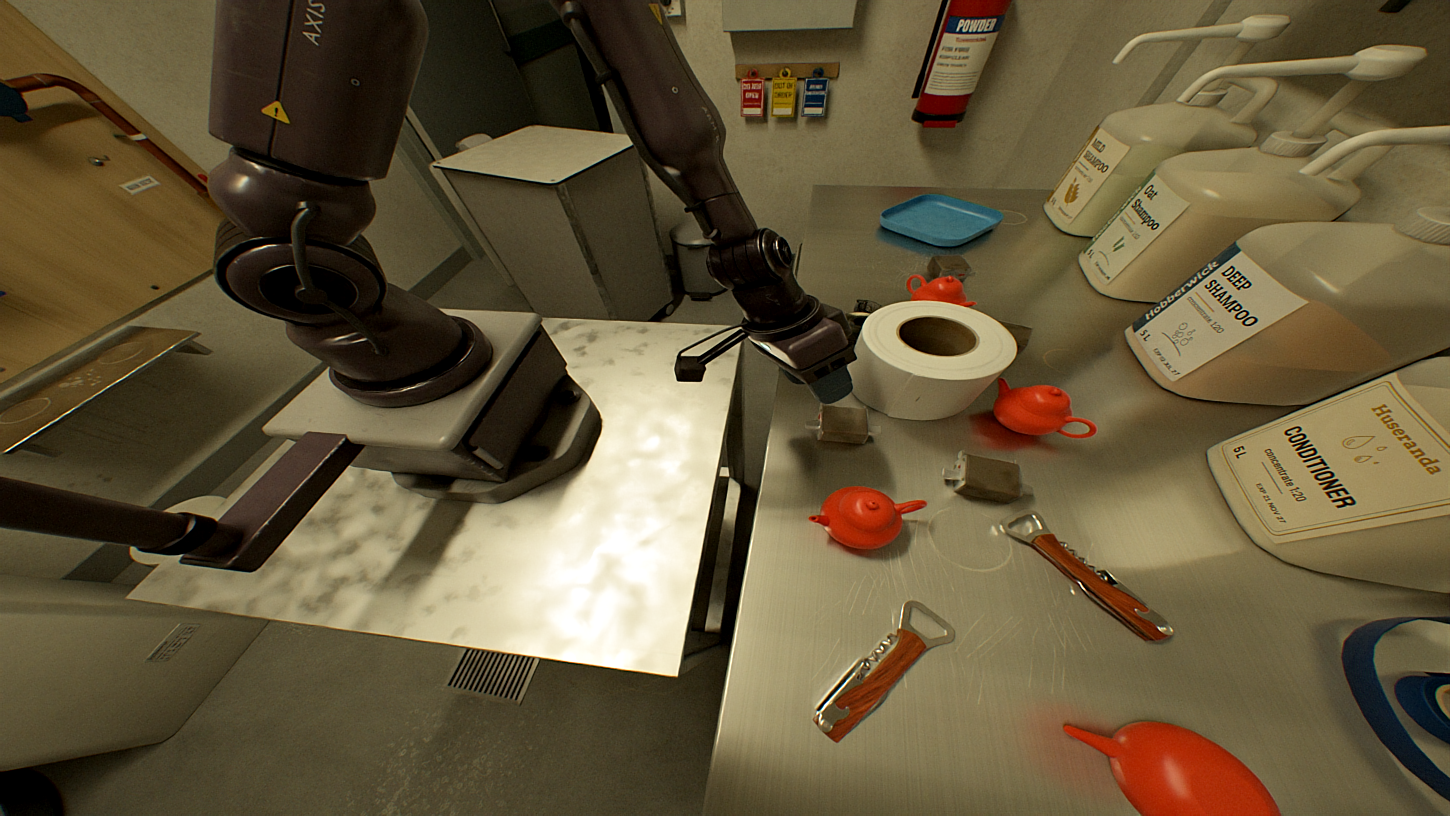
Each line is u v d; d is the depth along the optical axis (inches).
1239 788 9.56
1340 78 22.50
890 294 27.27
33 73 39.54
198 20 49.59
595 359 25.58
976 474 17.14
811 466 18.96
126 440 49.27
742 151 65.52
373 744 38.48
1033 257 29.40
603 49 8.97
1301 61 17.28
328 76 8.59
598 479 19.96
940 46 47.32
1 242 39.31
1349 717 12.46
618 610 16.07
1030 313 25.39
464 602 16.51
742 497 53.41
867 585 15.49
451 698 40.56
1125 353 22.82
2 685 29.79
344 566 17.68
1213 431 19.27
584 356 25.80
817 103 56.82
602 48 8.96
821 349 14.12
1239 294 17.62
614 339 26.76
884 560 16.07
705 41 53.93
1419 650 13.46
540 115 111.29
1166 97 33.94
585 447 20.97
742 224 11.92
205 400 55.47
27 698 30.93
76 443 45.77
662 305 75.09
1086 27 46.61
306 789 36.61
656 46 8.97
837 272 29.22
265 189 9.73
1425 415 12.04
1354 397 13.77
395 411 14.94
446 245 88.73
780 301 13.37
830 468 18.85
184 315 52.32
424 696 40.76
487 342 16.60
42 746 31.96
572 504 19.14
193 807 36.15
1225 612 14.41
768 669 13.89
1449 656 13.33
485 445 15.88
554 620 15.93
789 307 13.62
